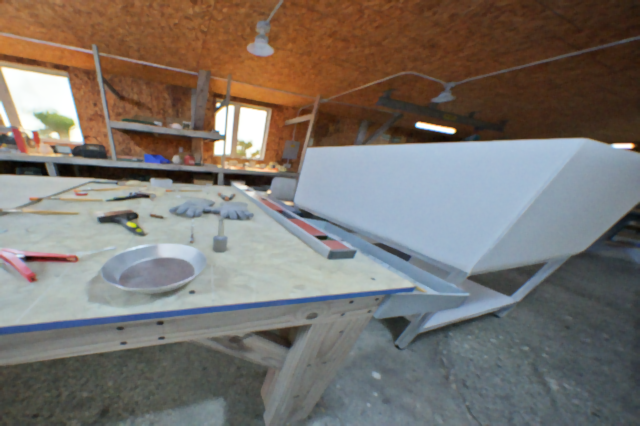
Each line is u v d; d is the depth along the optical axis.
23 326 0.236
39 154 2.697
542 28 1.490
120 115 3.436
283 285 0.351
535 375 1.088
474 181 0.834
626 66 1.856
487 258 0.836
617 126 3.610
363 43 1.850
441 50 1.855
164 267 0.356
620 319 1.624
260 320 0.356
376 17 1.520
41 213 0.602
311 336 0.423
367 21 1.569
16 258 0.329
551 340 1.343
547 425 0.866
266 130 4.306
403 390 0.957
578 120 3.468
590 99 2.608
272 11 1.542
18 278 0.312
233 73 2.749
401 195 1.102
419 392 0.954
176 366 0.977
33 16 1.868
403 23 1.559
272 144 4.433
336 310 0.394
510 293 1.865
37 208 0.643
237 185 1.410
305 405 0.625
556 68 1.983
